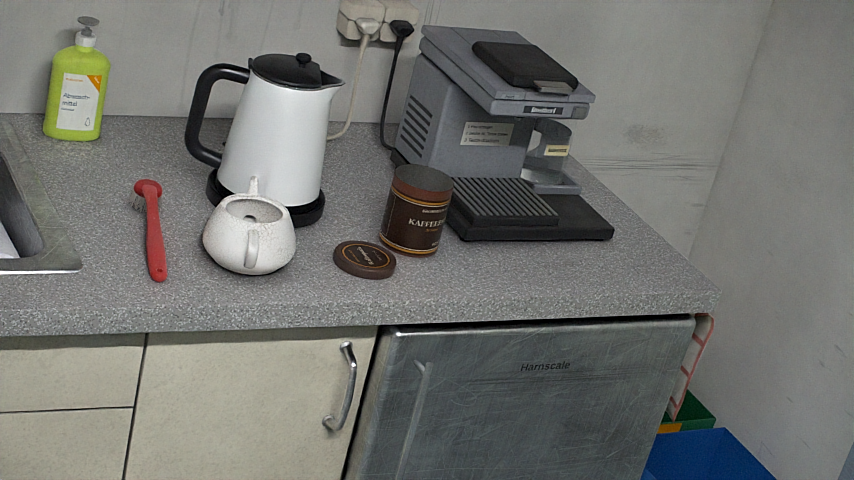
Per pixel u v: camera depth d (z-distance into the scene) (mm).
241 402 2205
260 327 2102
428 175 2351
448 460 2385
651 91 3000
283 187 2277
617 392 2475
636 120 3020
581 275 2394
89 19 2348
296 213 2309
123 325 2004
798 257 2967
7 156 2292
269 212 2206
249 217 2235
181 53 2525
